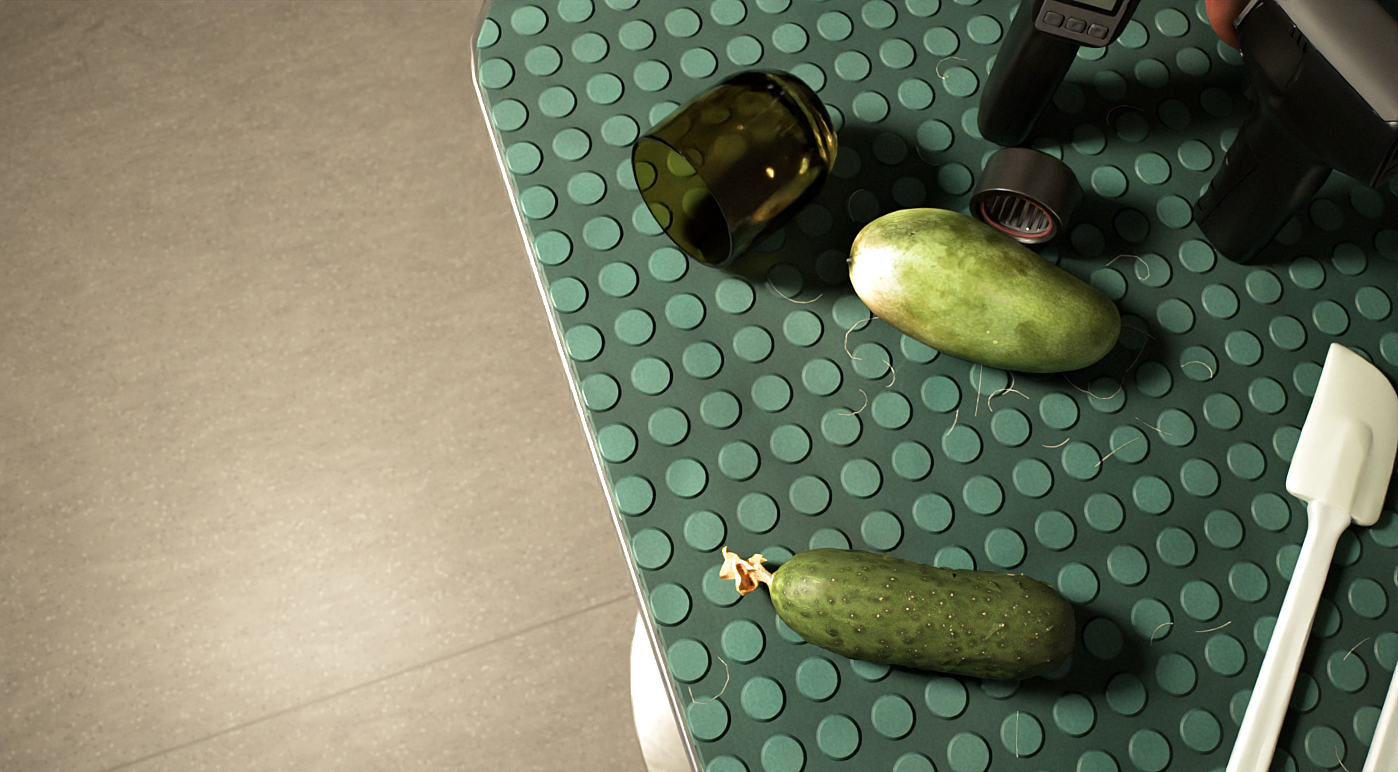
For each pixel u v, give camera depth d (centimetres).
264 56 154.7
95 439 137.2
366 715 128.7
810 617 51.6
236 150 150.1
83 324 141.7
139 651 129.7
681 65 64.5
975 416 58.7
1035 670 51.6
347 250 146.3
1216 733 54.3
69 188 147.4
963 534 56.8
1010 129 61.9
